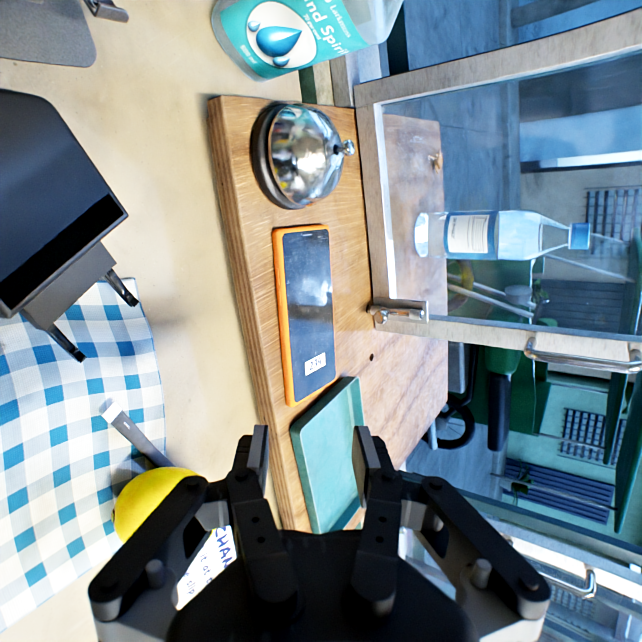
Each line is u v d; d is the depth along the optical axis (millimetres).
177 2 259
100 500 251
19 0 187
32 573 220
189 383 307
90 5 177
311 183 292
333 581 108
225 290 327
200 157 292
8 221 154
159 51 254
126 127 244
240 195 289
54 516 228
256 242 307
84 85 219
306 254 342
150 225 267
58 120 166
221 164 286
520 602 102
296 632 93
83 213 179
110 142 237
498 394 2613
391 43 398
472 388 2864
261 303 319
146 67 248
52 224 168
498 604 107
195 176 291
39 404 218
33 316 186
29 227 161
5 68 188
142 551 115
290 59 284
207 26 281
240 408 353
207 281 311
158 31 251
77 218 177
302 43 266
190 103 279
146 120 254
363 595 95
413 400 599
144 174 258
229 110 271
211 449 330
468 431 3027
